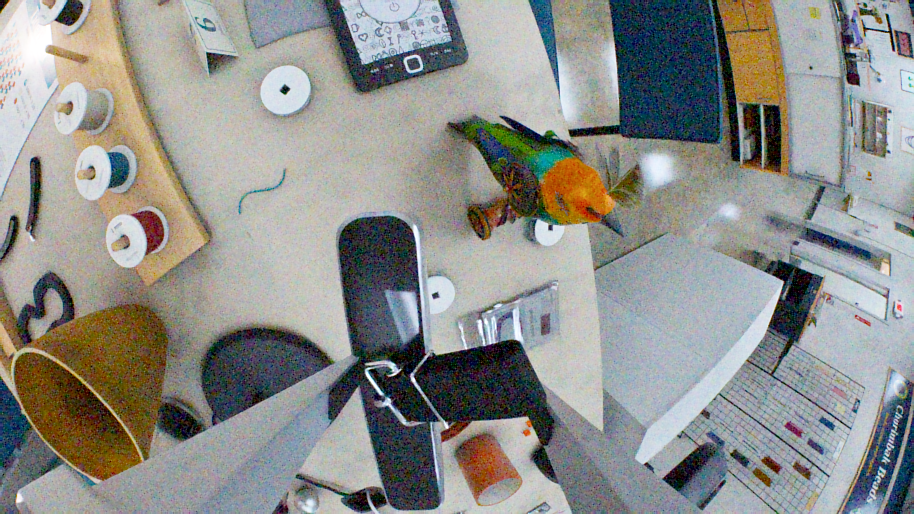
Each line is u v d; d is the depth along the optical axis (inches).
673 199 61.05
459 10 9.70
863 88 73.08
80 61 3.87
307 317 12.07
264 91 8.14
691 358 33.48
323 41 8.60
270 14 7.37
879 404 38.64
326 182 10.58
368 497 18.45
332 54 8.91
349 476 16.21
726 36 46.40
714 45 11.12
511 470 16.13
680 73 13.88
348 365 3.69
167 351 9.97
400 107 10.53
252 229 10.09
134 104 6.03
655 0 12.68
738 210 77.88
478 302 14.86
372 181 11.19
